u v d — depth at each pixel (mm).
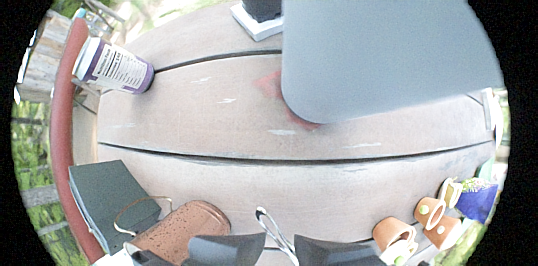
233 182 148
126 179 155
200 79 156
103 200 93
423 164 112
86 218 61
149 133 167
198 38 160
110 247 59
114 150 184
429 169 109
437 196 99
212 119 152
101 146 196
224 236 63
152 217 143
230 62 151
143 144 169
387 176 123
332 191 133
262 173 144
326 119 88
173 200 159
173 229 86
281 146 142
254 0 97
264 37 143
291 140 140
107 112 192
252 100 147
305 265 58
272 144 143
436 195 100
